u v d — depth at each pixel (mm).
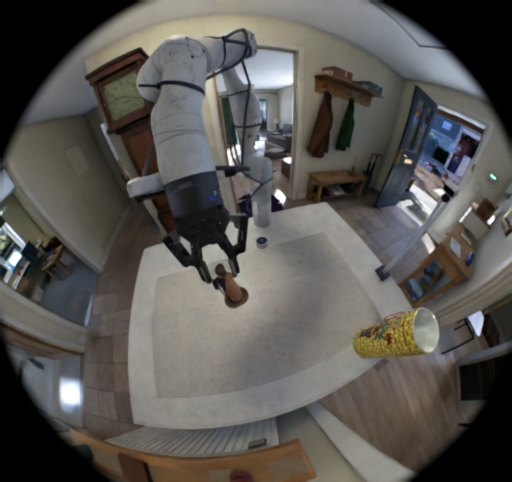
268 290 505
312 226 705
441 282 844
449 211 1166
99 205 1655
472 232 599
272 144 4532
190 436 288
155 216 1666
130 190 120
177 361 350
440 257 595
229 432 319
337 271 532
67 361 607
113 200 2057
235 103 296
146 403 242
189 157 131
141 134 820
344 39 513
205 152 144
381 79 885
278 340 395
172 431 311
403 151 1259
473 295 263
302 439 254
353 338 368
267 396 292
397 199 2070
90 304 1183
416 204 2260
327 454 148
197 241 195
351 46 576
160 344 381
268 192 578
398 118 1362
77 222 1160
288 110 4292
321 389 288
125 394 635
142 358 342
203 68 94
